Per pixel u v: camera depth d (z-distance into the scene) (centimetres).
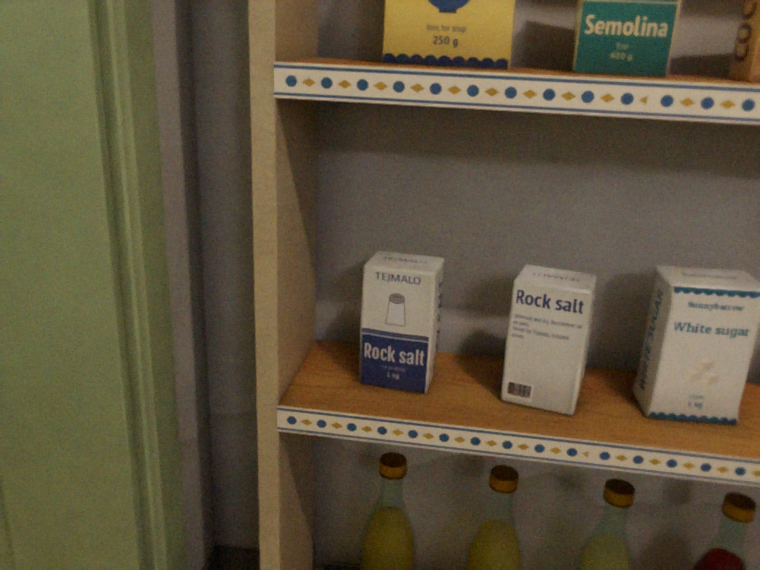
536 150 78.6
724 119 57.1
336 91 60.8
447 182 81.3
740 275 71.2
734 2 71.0
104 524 77.3
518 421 71.2
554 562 96.5
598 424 71.3
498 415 72.2
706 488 89.4
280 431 74.7
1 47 61.1
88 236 65.9
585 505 92.8
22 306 69.5
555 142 78.1
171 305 80.8
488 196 81.1
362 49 77.8
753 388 80.4
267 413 73.3
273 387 72.1
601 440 68.5
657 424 71.8
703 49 72.8
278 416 72.7
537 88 58.4
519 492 93.6
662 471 68.4
